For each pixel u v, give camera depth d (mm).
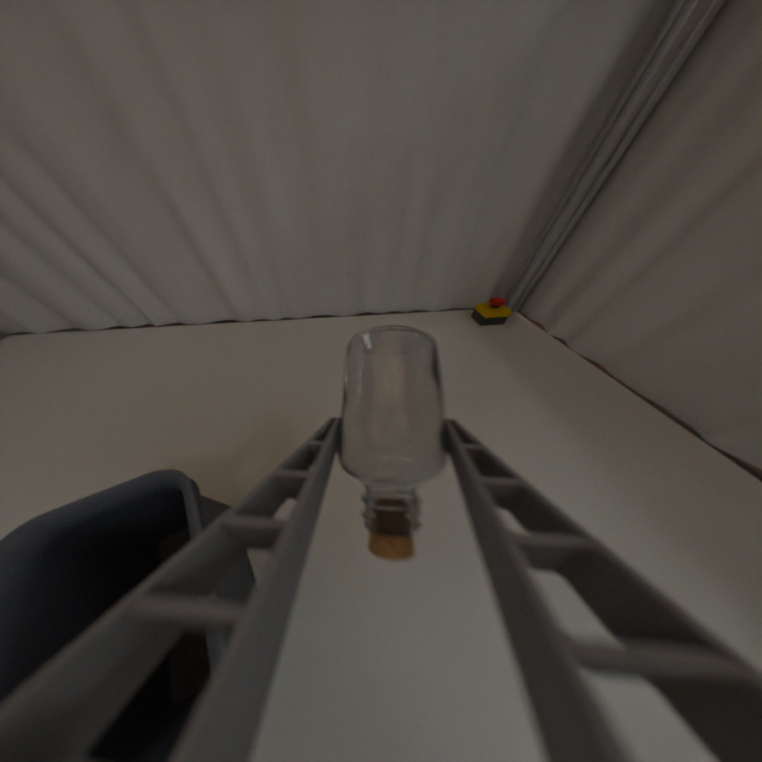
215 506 251
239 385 477
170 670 199
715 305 343
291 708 186
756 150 297
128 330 655
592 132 422
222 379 491
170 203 442
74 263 520
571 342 562
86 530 201
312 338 611
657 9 322
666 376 405
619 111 384
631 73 369
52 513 182
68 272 531
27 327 629
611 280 467
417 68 342
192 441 377
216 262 538
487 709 185
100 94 334
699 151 339
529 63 347
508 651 207
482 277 651
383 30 315
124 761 145
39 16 284
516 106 383
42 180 405
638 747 172
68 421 411
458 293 693
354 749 173
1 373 515
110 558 215
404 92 358
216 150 392
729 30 303
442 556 259
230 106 354
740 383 333
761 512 289
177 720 157
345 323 671
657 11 324
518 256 609
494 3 306
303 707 187
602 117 407
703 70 327
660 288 395
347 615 226
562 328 581
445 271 614
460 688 193
